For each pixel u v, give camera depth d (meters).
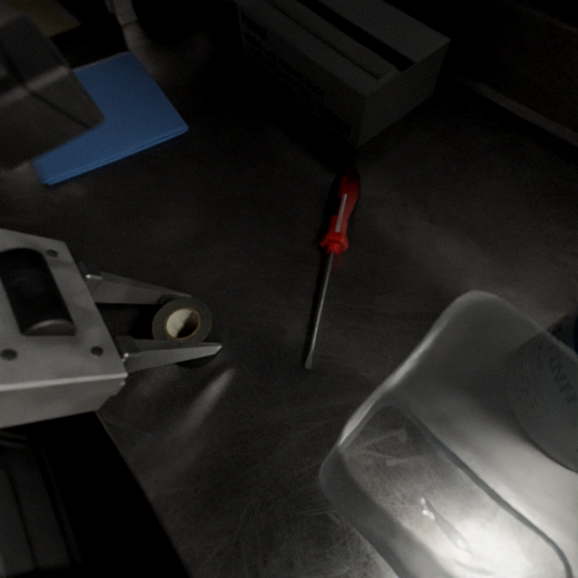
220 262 0.423
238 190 0.471
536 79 0.486
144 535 1.080
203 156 0.498
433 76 0.515
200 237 0.439
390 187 0.472
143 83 0.547
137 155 0.498
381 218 0.450
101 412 0.350
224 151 0.502
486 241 0.434
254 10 0.518
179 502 0.318
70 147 0.492
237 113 0.535
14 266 0.230
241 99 0.548
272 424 0.343
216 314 0.393
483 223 0.445
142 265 0.421
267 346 0.377
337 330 0.384
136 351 0.255
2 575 0.843
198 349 0.316
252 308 0.396
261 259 0.424
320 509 0.314
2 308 0.215
